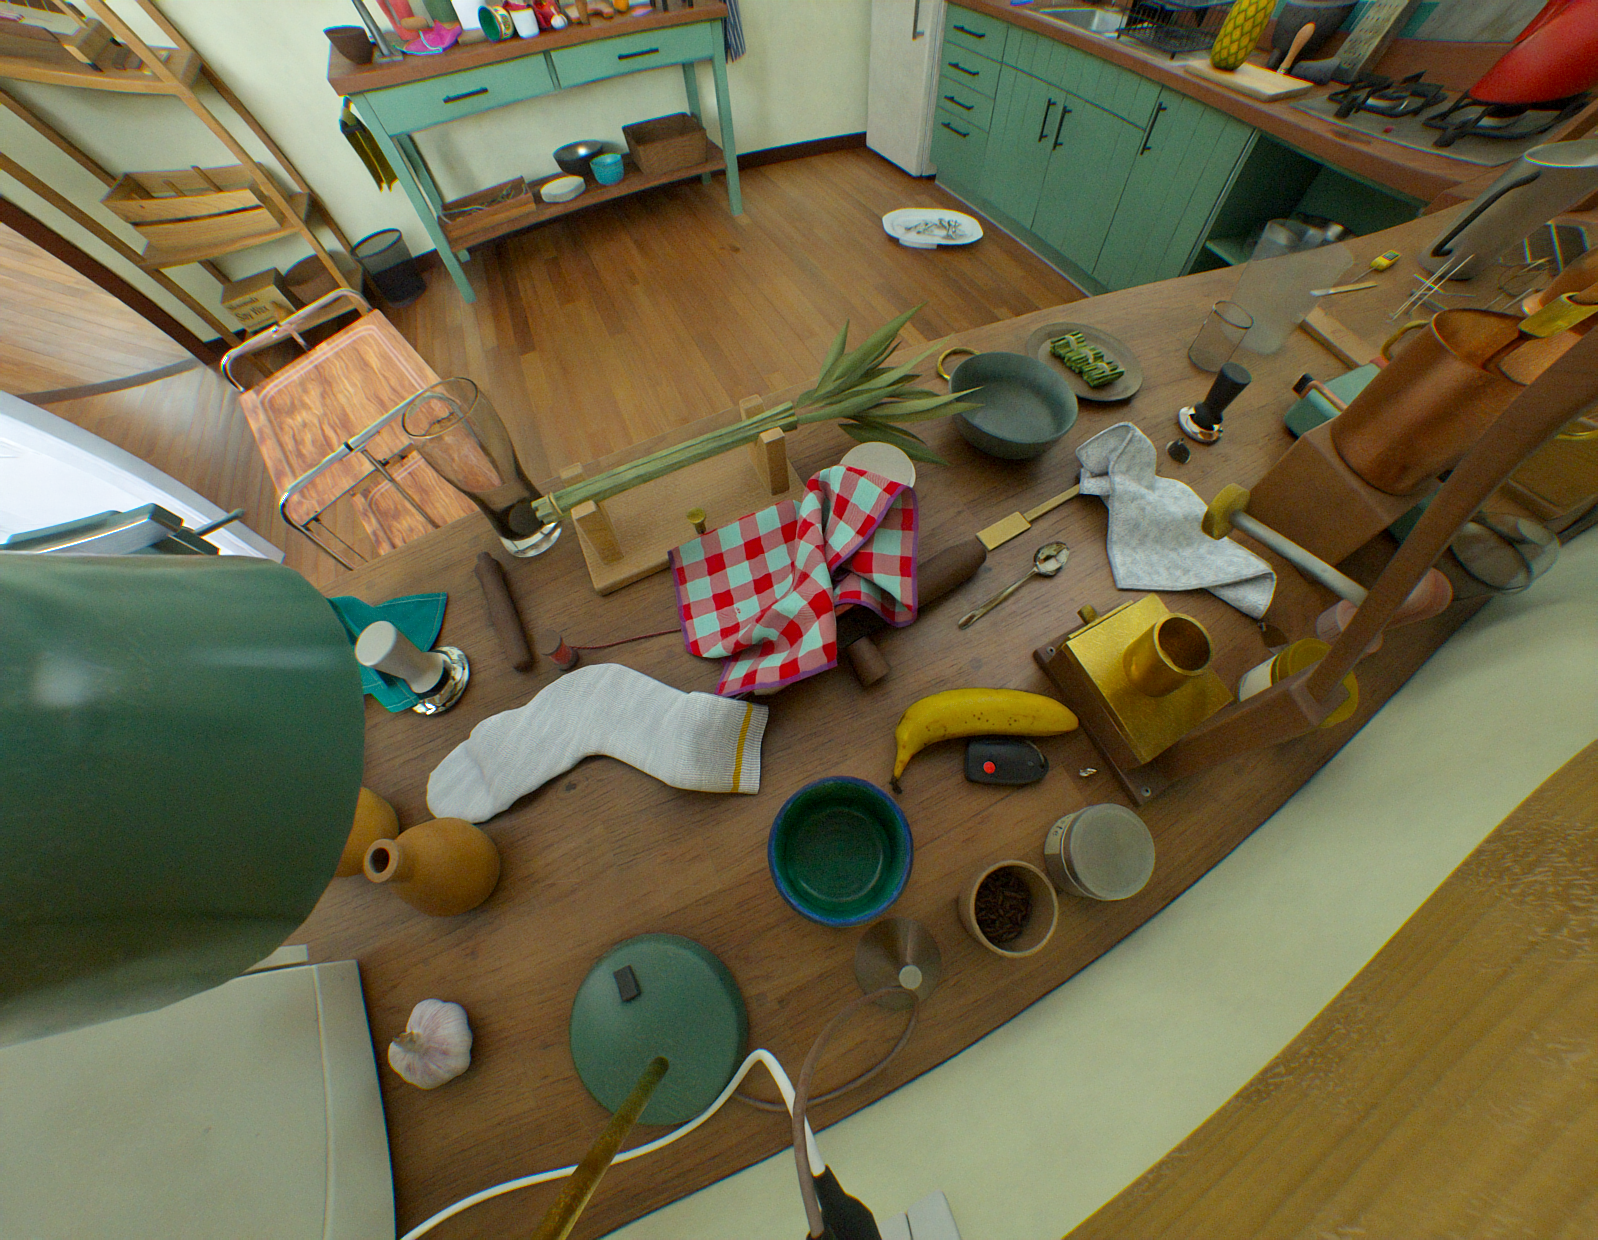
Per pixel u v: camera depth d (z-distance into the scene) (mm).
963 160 2339
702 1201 273
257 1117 232
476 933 355
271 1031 253
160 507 392
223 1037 233
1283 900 259
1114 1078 208
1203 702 375
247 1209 219
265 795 96
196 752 85
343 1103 271
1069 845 337
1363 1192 96
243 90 1635
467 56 1486
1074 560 493
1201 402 555
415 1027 296
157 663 83
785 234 2387
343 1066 282
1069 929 357
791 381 1897
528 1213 276
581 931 359
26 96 1551
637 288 2199
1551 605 375
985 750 402
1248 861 341
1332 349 662
